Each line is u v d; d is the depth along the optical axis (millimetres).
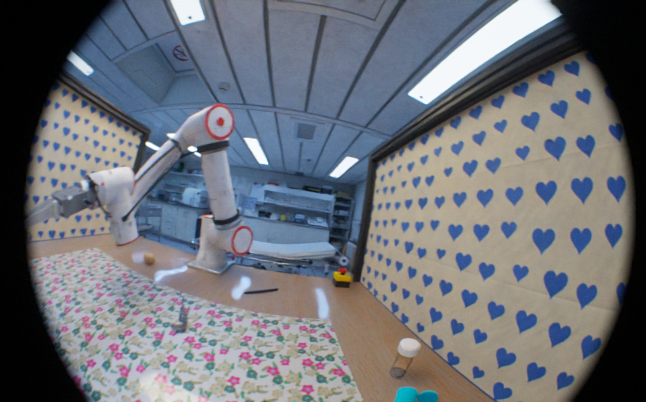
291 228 3624
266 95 1197
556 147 93
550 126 95
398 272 544
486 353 162
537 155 138
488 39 270
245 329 317
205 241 587
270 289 566
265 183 4009
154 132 1423
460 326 252
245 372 192
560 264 85
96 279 142
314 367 247
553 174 108
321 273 3475
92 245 230
